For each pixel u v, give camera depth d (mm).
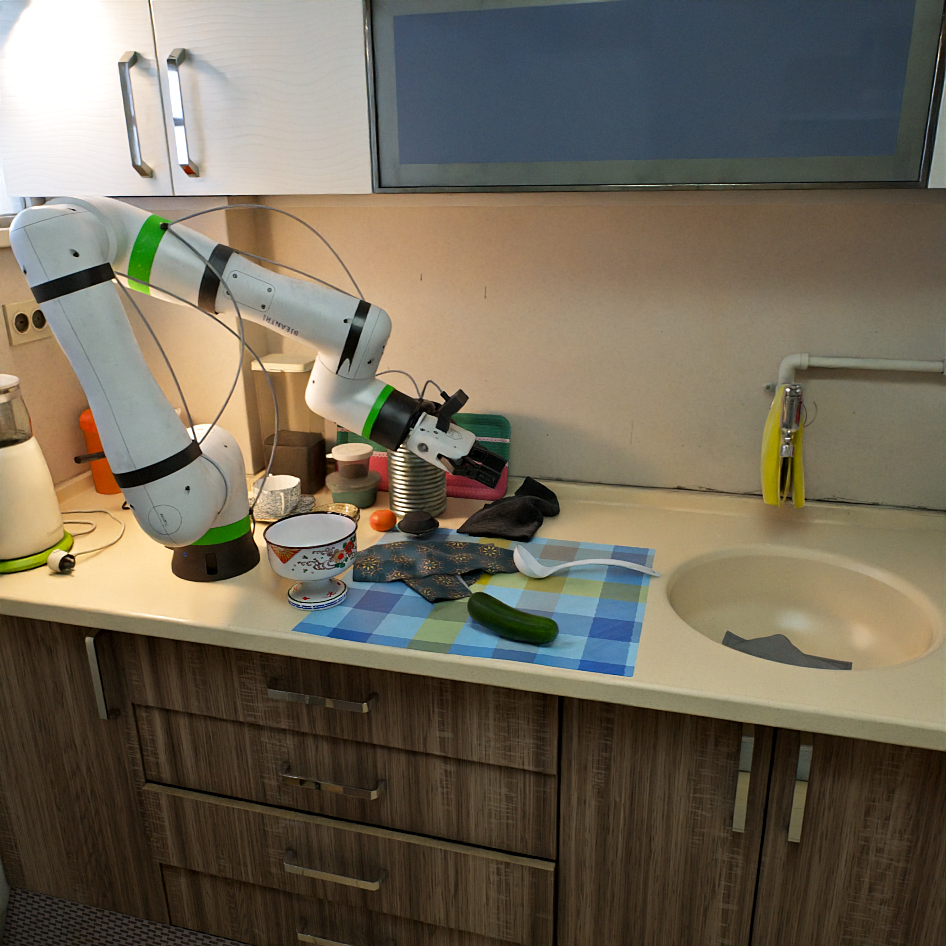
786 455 1473
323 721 1404
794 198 1520
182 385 1876
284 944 1621
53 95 1572
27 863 1754
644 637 1283
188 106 1508
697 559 1554
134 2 1474
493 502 1767
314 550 1314
